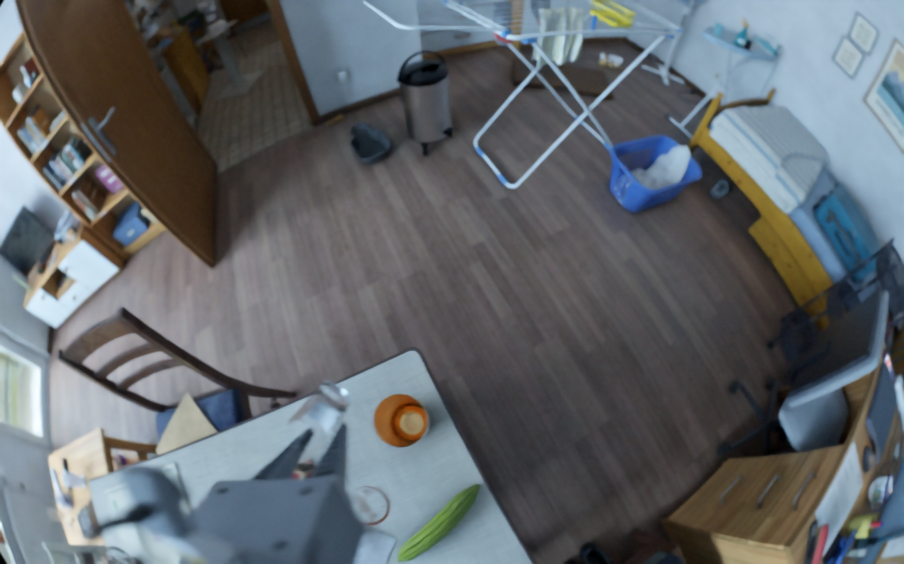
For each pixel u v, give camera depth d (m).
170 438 0.706
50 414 0.958
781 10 1.089
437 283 1.478
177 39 1.858
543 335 1.361
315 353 1.330
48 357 1.169
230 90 2.513
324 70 1.756
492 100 2.131
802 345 1.178
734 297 1.416
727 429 1.112
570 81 2.225
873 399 0.420
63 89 0.373
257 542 0.123
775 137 1.306
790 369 0.817
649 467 1.081
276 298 1.451
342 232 1.617
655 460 1.092
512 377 1.283
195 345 1.329
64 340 1.269
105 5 0.459
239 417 0.778
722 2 1.552
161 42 1.671
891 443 0.318
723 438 1.096
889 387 0.404
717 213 1.679
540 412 1.215
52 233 1.012
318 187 1.771
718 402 1.176
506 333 1.368
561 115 2.057
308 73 1.715
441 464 0.499
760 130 1.316
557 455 1.134
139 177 0.946
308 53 1.598
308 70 1.697
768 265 1.505
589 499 1.043
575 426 1.183
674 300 1.419
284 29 1.372
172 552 0.345
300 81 1.720
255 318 1.402
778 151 1.237
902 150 0.612
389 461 0.500
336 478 0.201
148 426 1.104
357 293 1.460
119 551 0.275
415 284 1.477
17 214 0.643
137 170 0.933
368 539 0.430
